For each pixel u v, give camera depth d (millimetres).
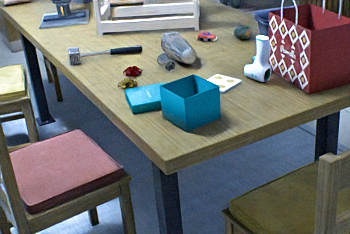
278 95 1556
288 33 1572
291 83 1626
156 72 1792
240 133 1369
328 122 1865
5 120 2865
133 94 1575
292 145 2724
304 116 1464
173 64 1788
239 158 2648
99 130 3037
